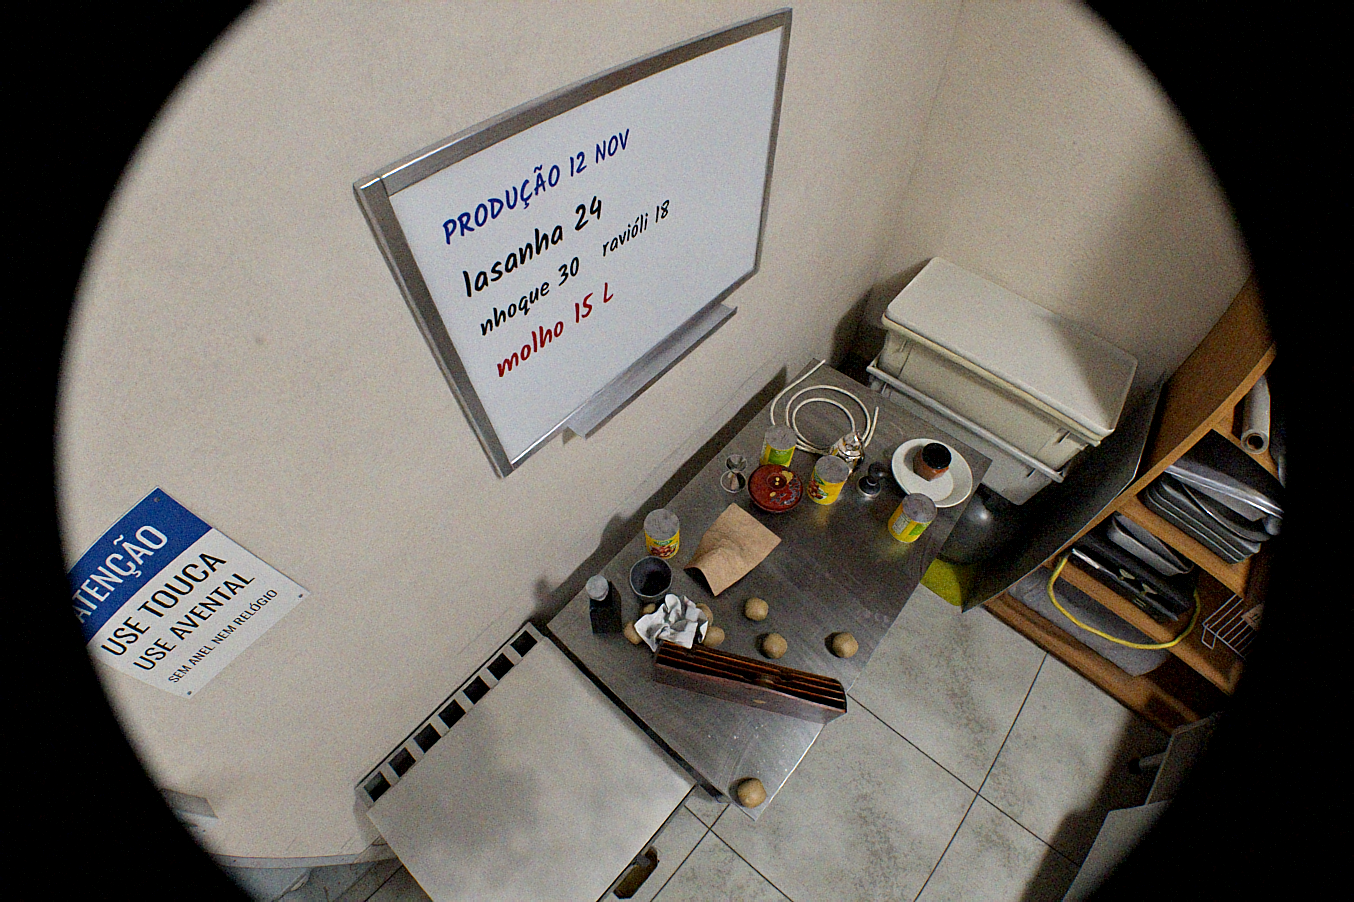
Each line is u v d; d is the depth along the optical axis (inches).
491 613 43.44
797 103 35.95
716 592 44.63
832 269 60.40
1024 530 79.14
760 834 64.39
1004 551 81.59
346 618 29.88
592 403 36.48
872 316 81.94
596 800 40.09
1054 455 59.48
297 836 38.09
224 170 14.16
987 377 58.22
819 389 58.05
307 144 15.69
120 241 12.65
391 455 26.13
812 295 60.07
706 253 37.35
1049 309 62.15
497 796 40.19
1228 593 60.26
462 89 18.60
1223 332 45.00
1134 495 52.77
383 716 38.95
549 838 38.50
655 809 39.70
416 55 16.61
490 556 38.51
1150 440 51.25
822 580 45.74
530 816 39.39
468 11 16.94
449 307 23.48
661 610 42.85
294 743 31.91
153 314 14.65
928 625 79.36
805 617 43.94
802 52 32.89
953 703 72.73
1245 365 36.42
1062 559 62.72
